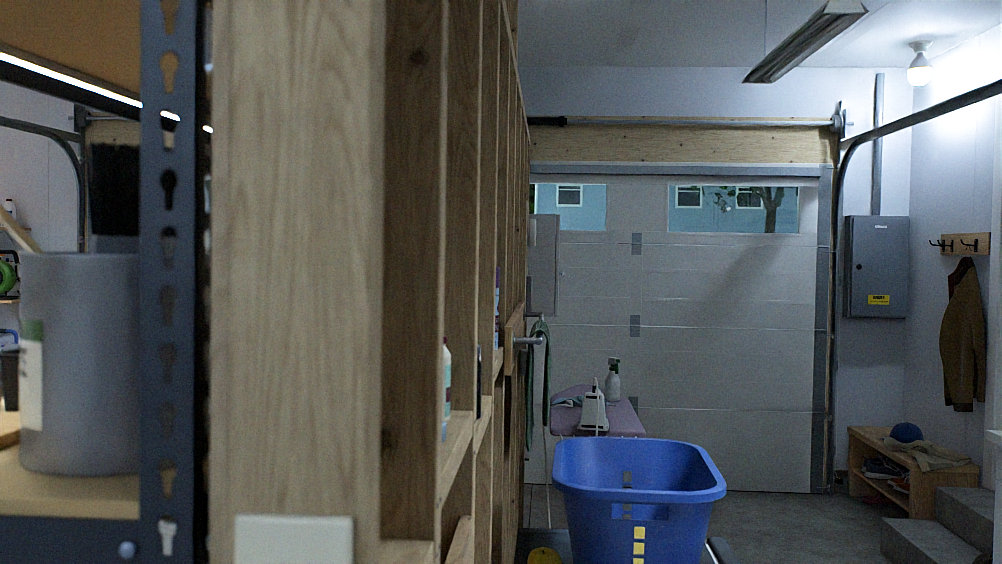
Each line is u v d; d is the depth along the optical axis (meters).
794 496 5.214
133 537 0.544
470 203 1.211
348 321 0.497
